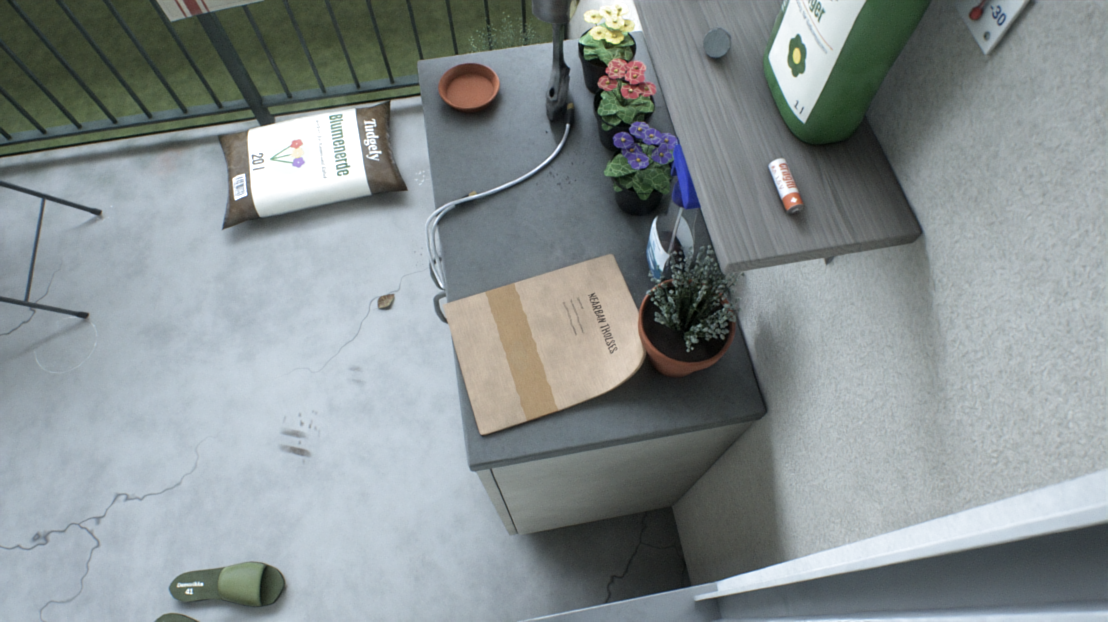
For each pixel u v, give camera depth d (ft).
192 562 5.658
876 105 1.933
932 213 1.767
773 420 3.144
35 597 5.538
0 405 6.246
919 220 1.826
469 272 3.478
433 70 4.069
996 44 1.444
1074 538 0.903
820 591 1.799
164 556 5.678
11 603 5.517
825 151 1.928
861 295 2.189
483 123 3.894
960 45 1.564
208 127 7.693
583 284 3.430
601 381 3.187
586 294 3.405
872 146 1.935
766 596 2.262
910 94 1.774
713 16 2.158
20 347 6.496
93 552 5.691
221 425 6.163
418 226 7.069
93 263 6.892
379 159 7.059
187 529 5.772
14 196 7.252
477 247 3.541
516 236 3.569
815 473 2.772
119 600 5.530
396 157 7.451
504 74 4.053
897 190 1.870
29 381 6.347
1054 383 1.453
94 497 5.887
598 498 4.618
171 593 5.487
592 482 4.039
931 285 1.821
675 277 2.810
